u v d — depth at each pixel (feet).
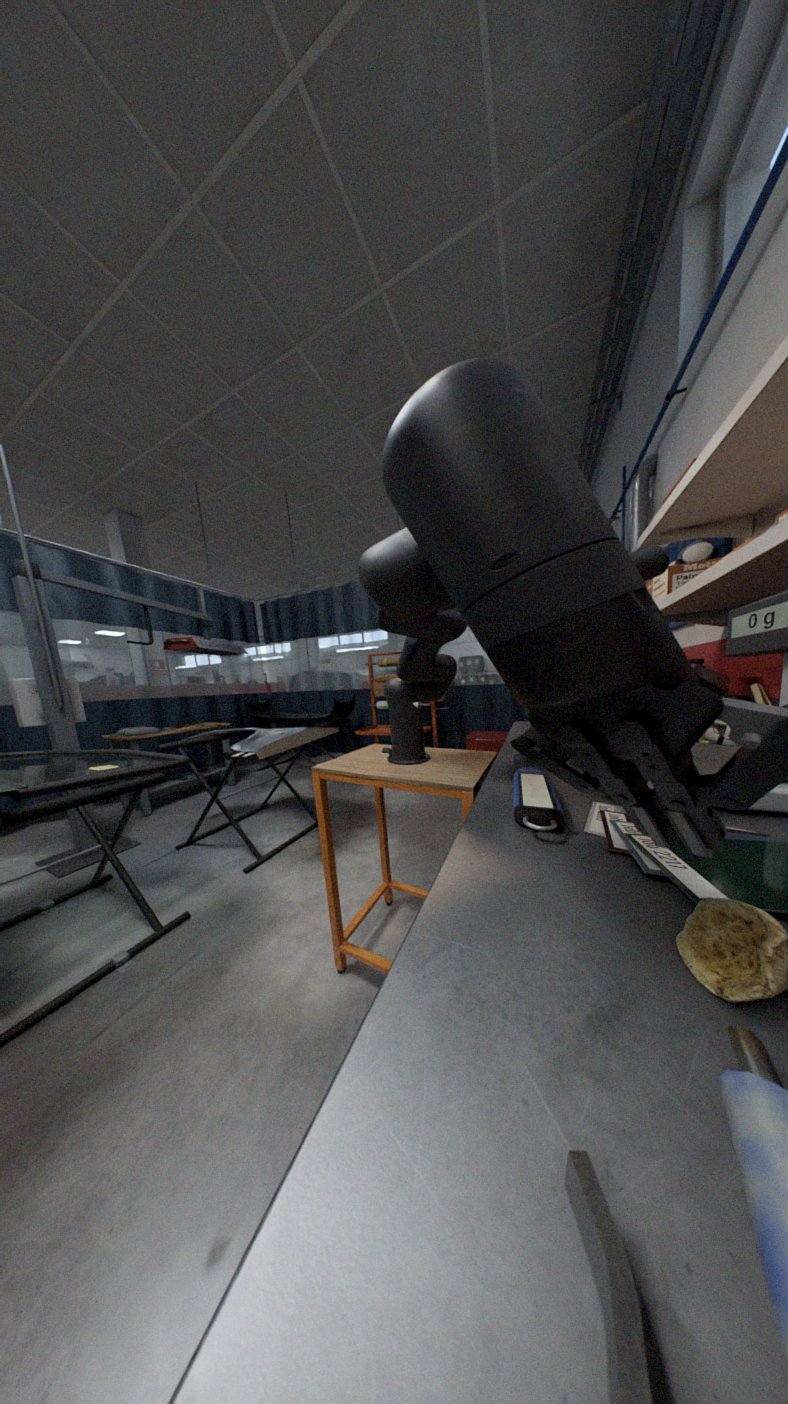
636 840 0.964
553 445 0.344
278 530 12.552
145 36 3.034
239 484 9.662
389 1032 0.483
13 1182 1.695
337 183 3.961
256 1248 0.301
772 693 2.449
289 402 6.969
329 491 10.192
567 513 0.343
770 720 0.341
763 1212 0.278
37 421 7.186
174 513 11.053
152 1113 1.952
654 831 0.503
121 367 6.081
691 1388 0.235
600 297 5.271
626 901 0.743
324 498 10.536
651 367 4.823
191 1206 1.592
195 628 9.352
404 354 6.056
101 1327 1.296
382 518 11.968
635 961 0.586
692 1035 0.463
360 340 5.778
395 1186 0.335
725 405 2.990
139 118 3.464
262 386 6.576
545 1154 0.353
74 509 10.594
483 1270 0.285
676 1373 0.240
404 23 3.023
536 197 4.149
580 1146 0.358
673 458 4.114
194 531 12.361
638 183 3.706
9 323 5.298
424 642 2.004
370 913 3.590
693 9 2.746
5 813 2.388
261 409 7.114
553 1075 0.423
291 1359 0.250
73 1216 1.576
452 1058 0.447
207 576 17.206
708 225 3.666
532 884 0.818
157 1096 2.033
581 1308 0.266
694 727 0.382
